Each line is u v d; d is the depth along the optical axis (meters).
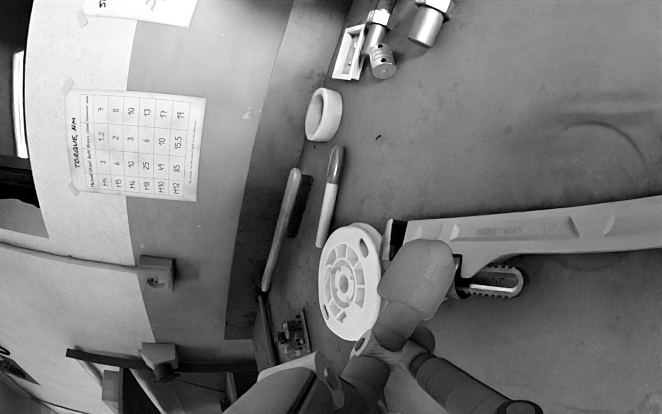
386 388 0.218
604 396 0.058
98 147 0.374
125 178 0.425
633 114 0.072
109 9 0.265
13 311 0.425
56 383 0.703
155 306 0.621
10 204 0.388
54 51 0.251
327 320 0.299
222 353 0.850
